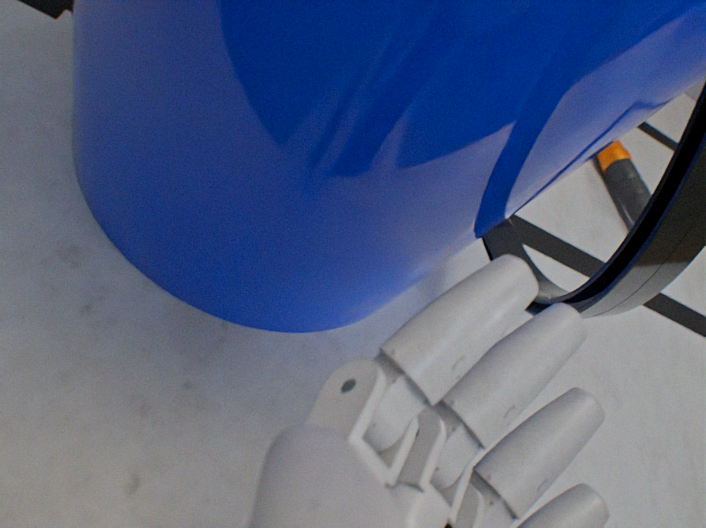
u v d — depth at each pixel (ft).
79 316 0.769
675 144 2.160
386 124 0.480
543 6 0.375
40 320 0.742
